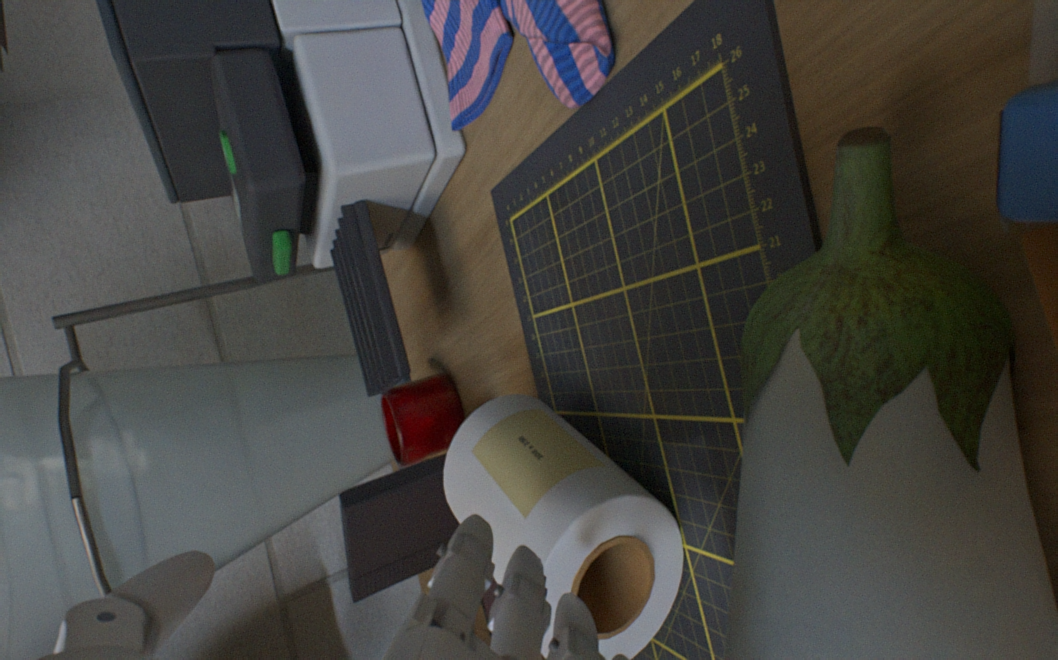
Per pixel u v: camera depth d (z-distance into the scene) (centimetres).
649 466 29.7
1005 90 14.5
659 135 24.0
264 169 37.1
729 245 22.0
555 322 35.1
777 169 19.6
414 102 40.6
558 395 36.8
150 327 91.0
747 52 19.7
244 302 95.2
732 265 22.1
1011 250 15.0
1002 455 13.7
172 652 86.7
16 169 89.0
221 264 94.9
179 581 14.8
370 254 43.0
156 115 41.0
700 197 22.7
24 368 86.1
